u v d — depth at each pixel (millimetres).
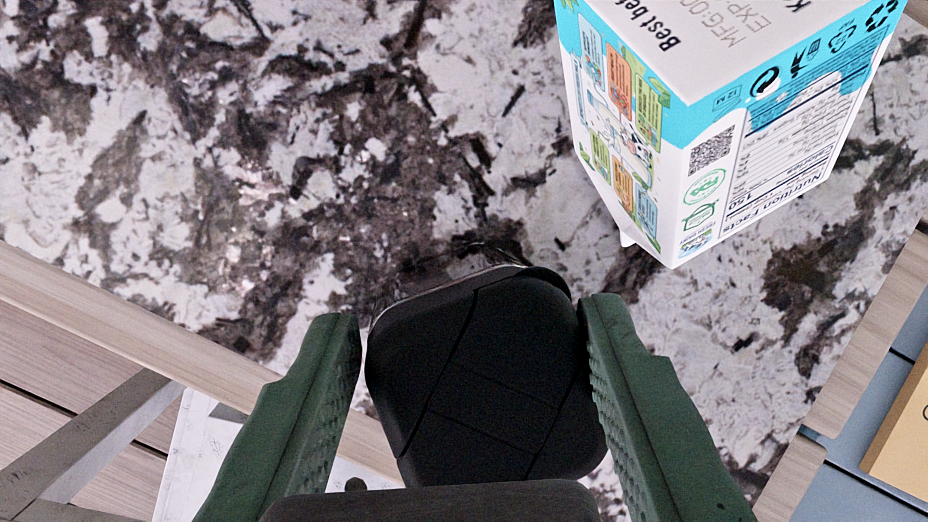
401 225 250
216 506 109
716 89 145
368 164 246
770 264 266
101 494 1113
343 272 250
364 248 249
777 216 264
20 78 231
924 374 616
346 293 251
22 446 1091
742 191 193
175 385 709
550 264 257
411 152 247
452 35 243
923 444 625
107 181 238
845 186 265
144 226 241
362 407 256
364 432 261
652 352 265
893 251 271
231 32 236
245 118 240
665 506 101
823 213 266
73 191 237
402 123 245
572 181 254
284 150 242
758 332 269
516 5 244
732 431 273
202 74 237
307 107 241
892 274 275
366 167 246
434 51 243
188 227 242
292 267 248
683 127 152
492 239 254
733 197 193
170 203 241
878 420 633
